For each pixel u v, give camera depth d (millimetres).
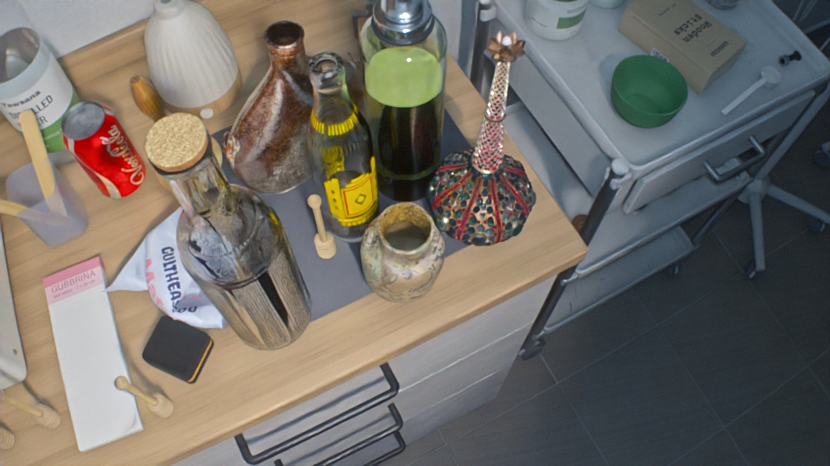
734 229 1702
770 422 1462
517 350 1055
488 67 1287
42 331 654
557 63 924
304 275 684
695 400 1492
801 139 1844
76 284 667
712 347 1552
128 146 685
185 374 598
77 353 632
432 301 675
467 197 628
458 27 1137
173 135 386
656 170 857
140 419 610
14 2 672
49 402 619
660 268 1449
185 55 688
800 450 1427
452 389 1061
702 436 1452
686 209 1193
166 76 708
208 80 726
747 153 1817
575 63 925
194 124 389
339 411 818
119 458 596
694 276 1640
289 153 664
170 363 602
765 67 909
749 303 1604
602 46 941
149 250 642
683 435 1454
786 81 919
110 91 802
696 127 876
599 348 1554
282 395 629
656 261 1484
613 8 978
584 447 1447
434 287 682
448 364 892
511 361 1112
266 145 635
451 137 764
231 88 768
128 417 603
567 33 928
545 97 946
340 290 677
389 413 978
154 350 608
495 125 550
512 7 975
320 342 654
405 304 673
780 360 1533
